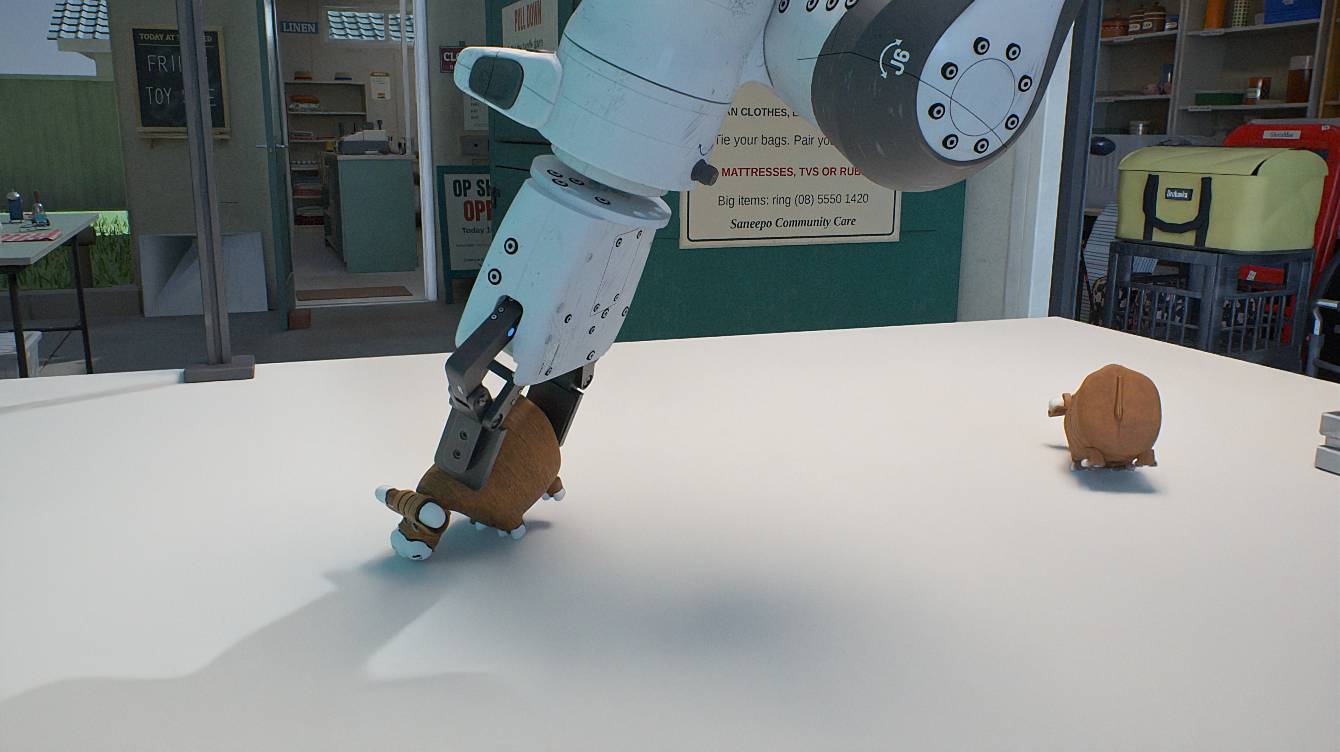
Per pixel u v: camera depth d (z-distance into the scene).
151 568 0.569
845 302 2.854
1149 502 0.683
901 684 0.455
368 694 0.444
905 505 0.674
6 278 7.587
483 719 0.426
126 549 0.595
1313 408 0.923
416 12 6.811
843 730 0.420
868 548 0.604
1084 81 2.682
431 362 1.079
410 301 7.164
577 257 0.515
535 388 0.635
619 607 0.527
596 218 0.512
